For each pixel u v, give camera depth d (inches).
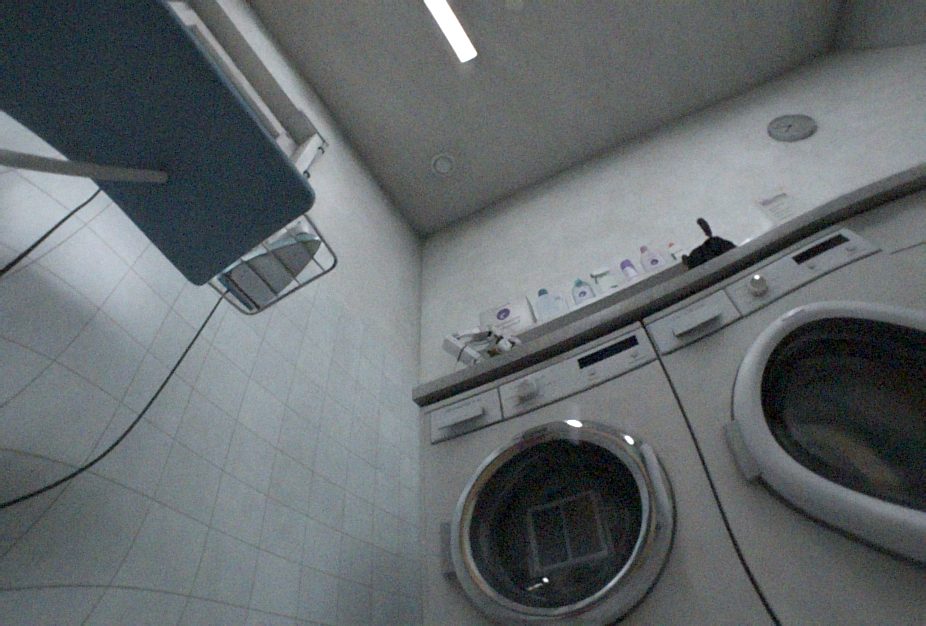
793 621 17.60
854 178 57.59
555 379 37.98
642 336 36.05
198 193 26.77
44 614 19.43
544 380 38.54
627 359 35.34
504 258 95.10
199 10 62.85
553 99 96.09
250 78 73.46
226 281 33.04
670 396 30.93
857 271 27.33
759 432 23.17
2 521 19.31
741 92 92.11
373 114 96.58
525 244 94.71
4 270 18.77
